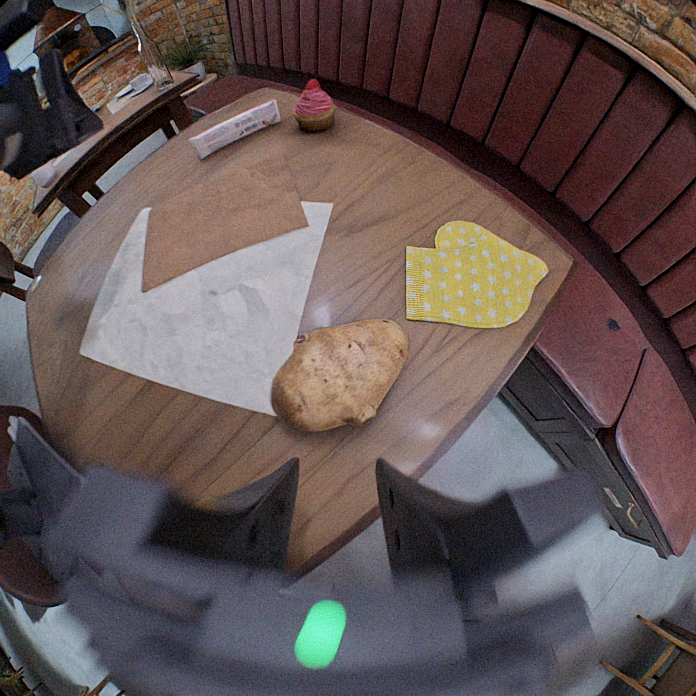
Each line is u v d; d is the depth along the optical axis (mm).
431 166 304
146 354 250
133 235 300
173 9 809
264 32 710
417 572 64
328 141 326
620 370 497
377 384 183
